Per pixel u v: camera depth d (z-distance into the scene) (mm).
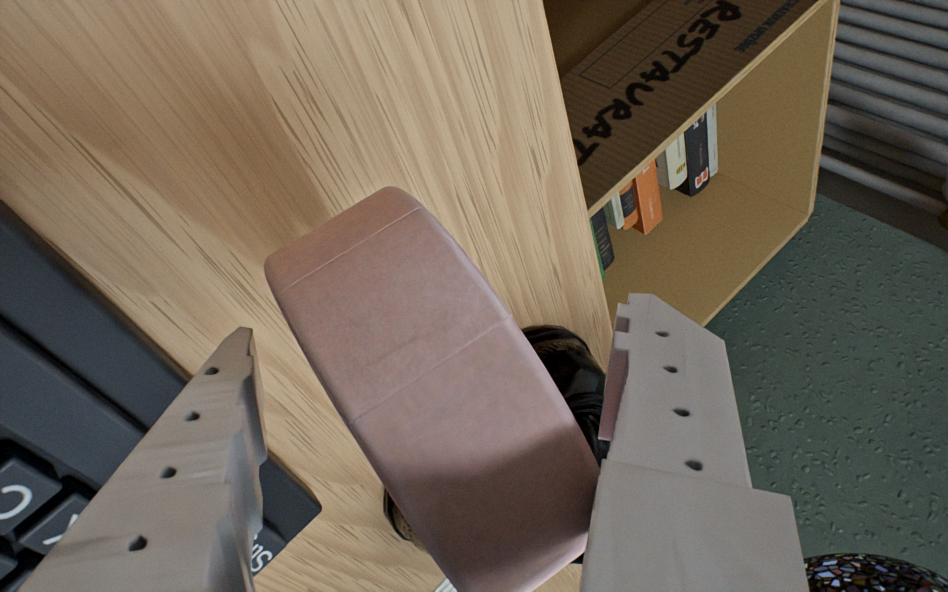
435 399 82
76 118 136
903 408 699
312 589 276
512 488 85
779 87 702
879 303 776
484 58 194
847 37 1099
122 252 156
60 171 139
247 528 87
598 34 643
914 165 942
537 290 270
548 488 87
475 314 84
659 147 528
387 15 168
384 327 84
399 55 176
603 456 273
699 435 82
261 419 99
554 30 669
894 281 788
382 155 188
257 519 91
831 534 647
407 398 82
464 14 182
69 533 68
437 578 343
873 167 1044
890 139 947
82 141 139
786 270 837
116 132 142
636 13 645
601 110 572
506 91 206
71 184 142
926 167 931
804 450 701
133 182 149
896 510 644
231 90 153
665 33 606
